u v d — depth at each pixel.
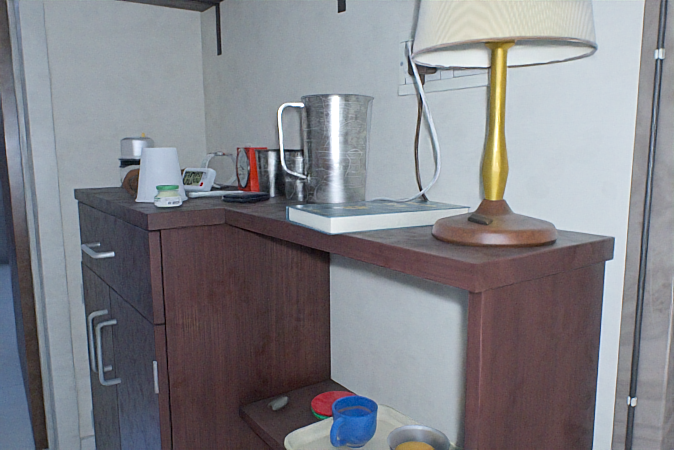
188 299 0.843
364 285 0.935
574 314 0.539
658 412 0.545
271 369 0.946
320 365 1.007
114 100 1.320
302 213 0.658
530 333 0.500
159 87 1.378
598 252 0.548
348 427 0.761
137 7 1.325
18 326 1.775
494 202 0.550
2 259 3.787
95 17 1.275
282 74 1.097
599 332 0.572
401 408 0.883
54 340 1.288
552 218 0.625
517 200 0.662
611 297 0.576
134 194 1.031
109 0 1.288
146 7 1.337
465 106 0.715
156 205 0.896
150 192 0.935
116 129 1.331
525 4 0.453
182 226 0.820
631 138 0.544
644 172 0.534
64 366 1.308
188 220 0.824
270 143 1.166
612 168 0.562
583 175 0.589
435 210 0.648
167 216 0.804
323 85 0.981
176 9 1.379
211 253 0.856
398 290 0.862
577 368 0.555
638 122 0.535
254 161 1.095
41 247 1.249
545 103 0.619
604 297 0.582
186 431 0.868
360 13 0.876
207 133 1.450
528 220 0.536
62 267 1.279
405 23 0.793
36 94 1.206
